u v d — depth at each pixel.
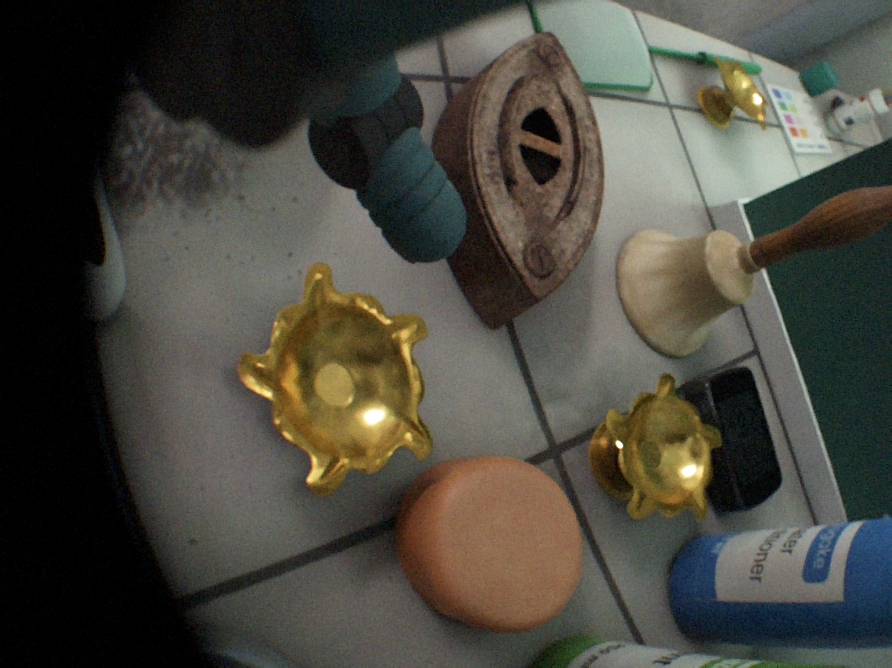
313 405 0.153
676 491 0.268
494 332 0.249
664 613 0.270
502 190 0.229
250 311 0.158
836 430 0.394
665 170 0.396
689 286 0.315
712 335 0.381
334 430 0.155
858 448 0.386
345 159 0.077
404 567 0.175
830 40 1.001
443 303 0.232
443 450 0.210
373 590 0.162
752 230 0.407
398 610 0.167
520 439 0.242
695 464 0.282
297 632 0.130
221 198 0.154
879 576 0.208
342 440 0.155
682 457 0.283
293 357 0.147
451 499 0.172
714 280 0.308
